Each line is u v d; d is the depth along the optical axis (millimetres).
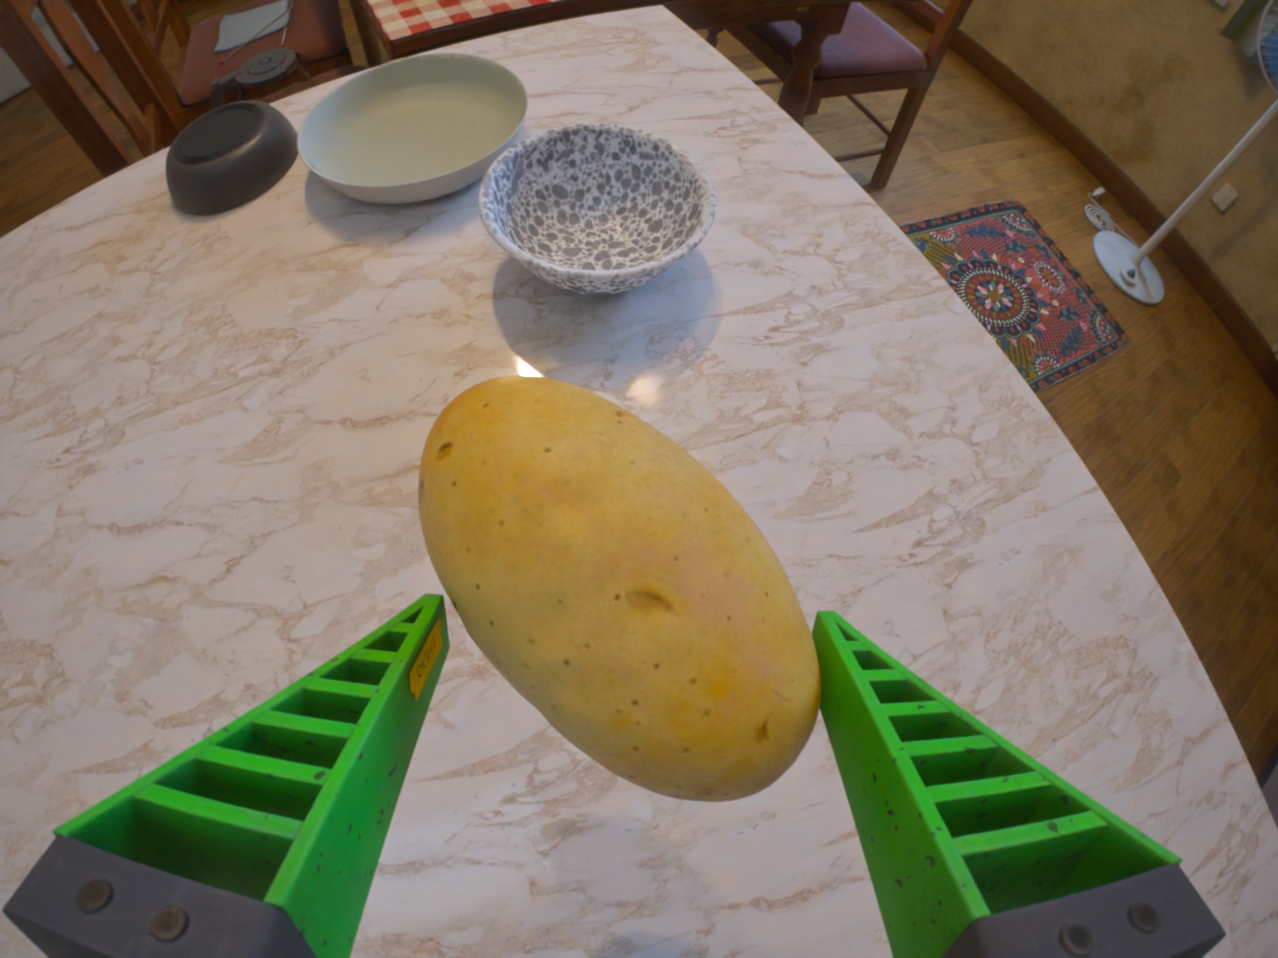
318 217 413
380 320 378
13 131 1570
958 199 1687
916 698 97
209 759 67
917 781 75
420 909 245
